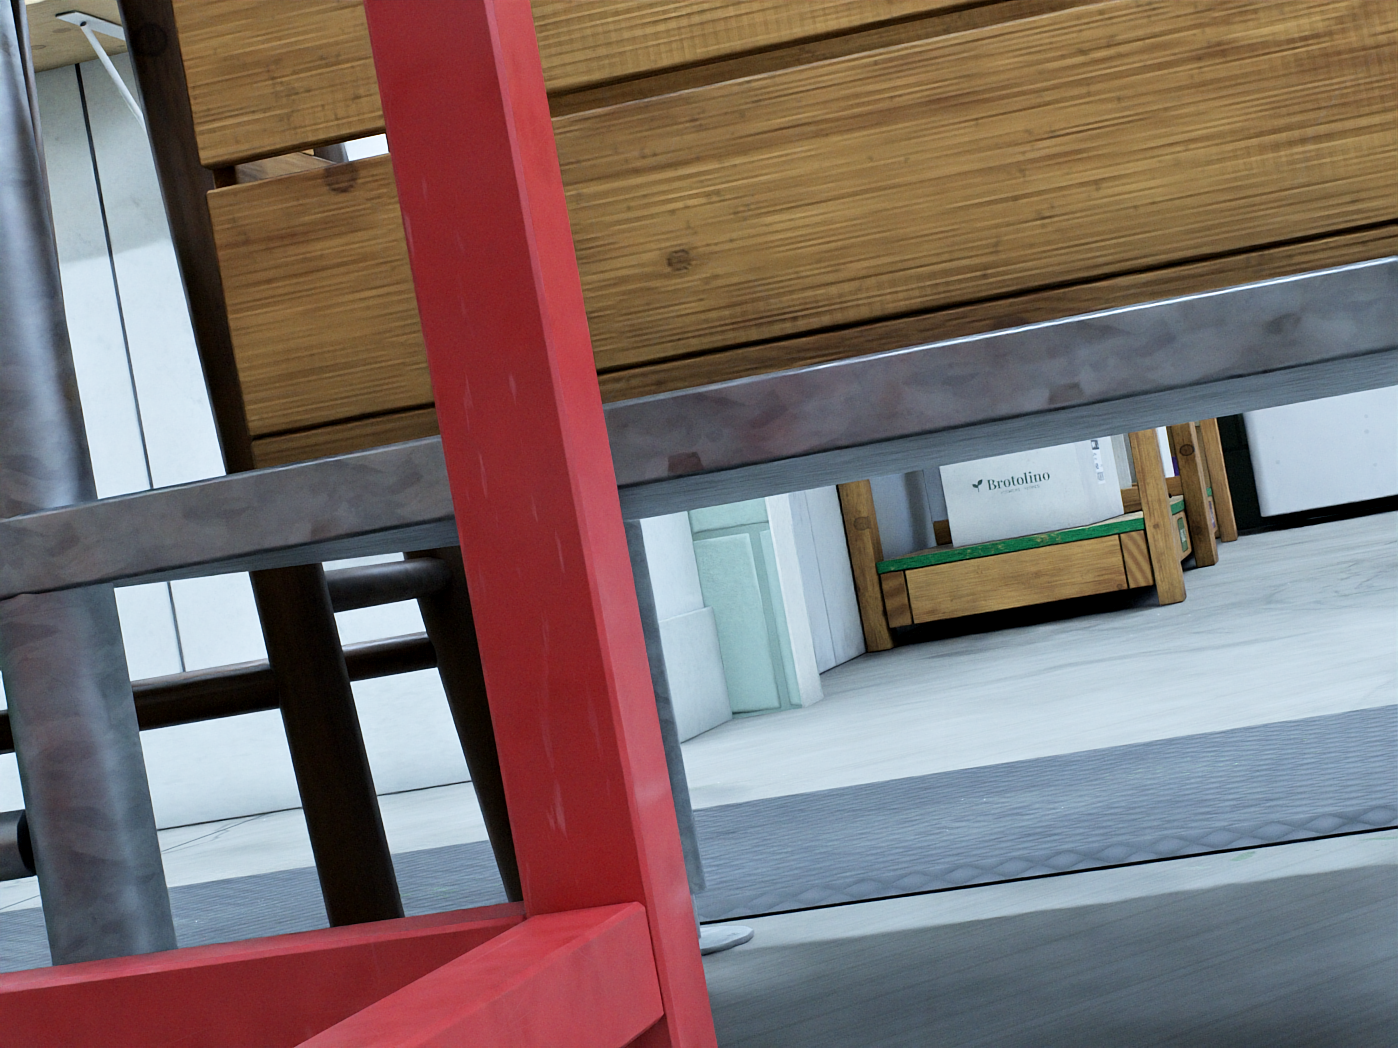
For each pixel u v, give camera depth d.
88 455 0.823
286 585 1.162
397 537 0.883
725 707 3.208
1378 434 6.668
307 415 0.827
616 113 0.804
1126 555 4.141
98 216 3.053
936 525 4.846
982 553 4.191
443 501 0.774
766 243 0.796
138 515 0.795
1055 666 3.179
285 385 0.828
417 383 0.819
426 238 0.636
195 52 0.832
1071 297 0.777
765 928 1.475
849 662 4.063
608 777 0.629
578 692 0.630
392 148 0.638
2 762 3.083
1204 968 1.139
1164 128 0.771
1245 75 0.766
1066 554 4.163
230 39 0.829
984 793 1.869
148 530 0.795
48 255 0.821
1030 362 0.735
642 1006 0.612
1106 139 0.774
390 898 1.151
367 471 0.779
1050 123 0.777
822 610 3.962
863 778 2.224
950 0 0.783
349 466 0.780
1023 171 0.779
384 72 0.638
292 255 0.826
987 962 1.246
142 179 3.039
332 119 0.823
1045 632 3.950
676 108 0.800
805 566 3.897
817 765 2.418
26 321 0.810
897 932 1.380
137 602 3.053
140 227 3.041
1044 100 0.778
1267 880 1.341
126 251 3.046
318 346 0.825
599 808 0.630
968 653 3.756
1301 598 3.687
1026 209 0.779
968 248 0.783
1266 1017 1.020
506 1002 0.533
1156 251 0.772
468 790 2.839
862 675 3.671
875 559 4.236
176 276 3.033
